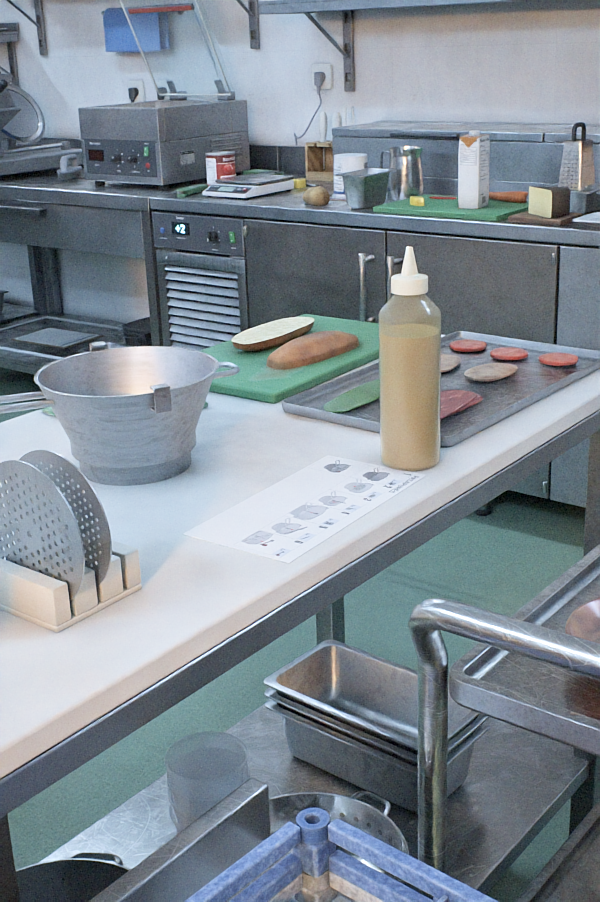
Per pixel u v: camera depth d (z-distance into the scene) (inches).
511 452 53.22
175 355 54.09
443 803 38.53
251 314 143.43
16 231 167.97
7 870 33.79
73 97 191.73
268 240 138.30
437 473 50.09
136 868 33.85
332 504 47.16
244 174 160.57
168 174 153.34
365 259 127.96
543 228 115.44
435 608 34.69
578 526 130.47
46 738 32.97
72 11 186.18
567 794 70.49
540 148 130.84
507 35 141.51
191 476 50.82
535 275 117.70
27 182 168.85
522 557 123.38
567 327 117.14
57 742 33.37
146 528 45.58
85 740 34.26
